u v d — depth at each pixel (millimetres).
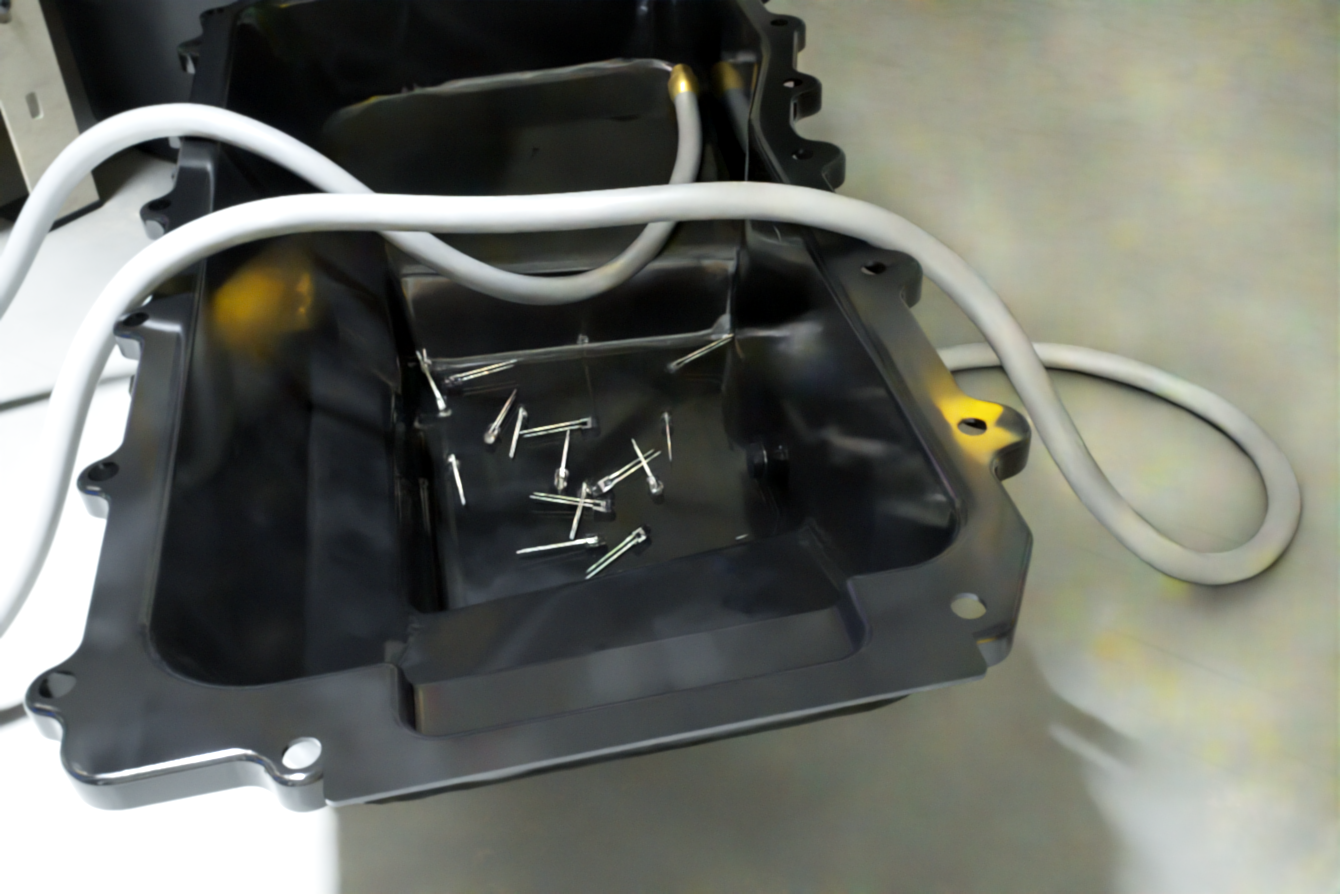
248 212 412
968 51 922
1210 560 483
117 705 287
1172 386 593
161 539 331
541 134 653
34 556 427
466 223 420
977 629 290
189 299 416
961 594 299
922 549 352
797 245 438
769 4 992
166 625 315
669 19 666
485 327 612
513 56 667
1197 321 652
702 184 417
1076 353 611
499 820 421
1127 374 603
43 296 665
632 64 680
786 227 449
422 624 422
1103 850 414
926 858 411
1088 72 893
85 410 422
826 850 413
